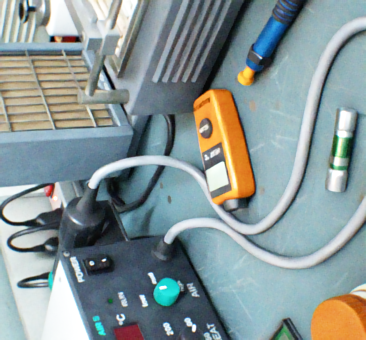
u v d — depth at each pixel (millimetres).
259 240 457
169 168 579
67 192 792
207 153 472
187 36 439
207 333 489
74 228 524
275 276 442
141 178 638
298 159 397
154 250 534
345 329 315
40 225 707
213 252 519
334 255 384
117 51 486
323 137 385
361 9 344
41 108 582
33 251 742
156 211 612
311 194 400
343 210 374
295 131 409
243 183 447
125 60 472
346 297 324
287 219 425
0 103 568
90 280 493
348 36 350
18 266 762
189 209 551
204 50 458
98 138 571
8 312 743
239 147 454
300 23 394
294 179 403
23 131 540
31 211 834
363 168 355
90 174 607
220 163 456
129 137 589
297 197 413
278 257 426
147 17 438
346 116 349
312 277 405
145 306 491
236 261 488
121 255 524
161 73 456
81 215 524
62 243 545
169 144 565
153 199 616
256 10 436
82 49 670
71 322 496
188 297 512
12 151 535
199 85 489
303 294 415
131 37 455
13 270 755
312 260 391
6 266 773
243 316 485
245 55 454
